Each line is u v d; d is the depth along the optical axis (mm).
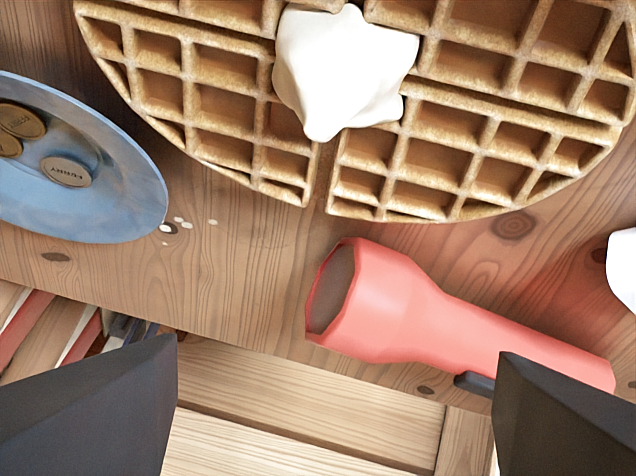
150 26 304
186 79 321
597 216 360
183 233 451
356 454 1262
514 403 114
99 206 423
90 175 412
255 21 294
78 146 400
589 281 400
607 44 262
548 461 103
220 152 360
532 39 267
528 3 263
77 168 410
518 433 112
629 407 98
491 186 337
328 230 417
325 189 369
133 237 430
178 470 1212
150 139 390
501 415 122
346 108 281
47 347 849
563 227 372
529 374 112
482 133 309
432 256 414
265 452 1237
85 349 977
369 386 1300
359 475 1238
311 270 451
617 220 359
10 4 339
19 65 369
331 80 279
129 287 518
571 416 96
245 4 292
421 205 356
